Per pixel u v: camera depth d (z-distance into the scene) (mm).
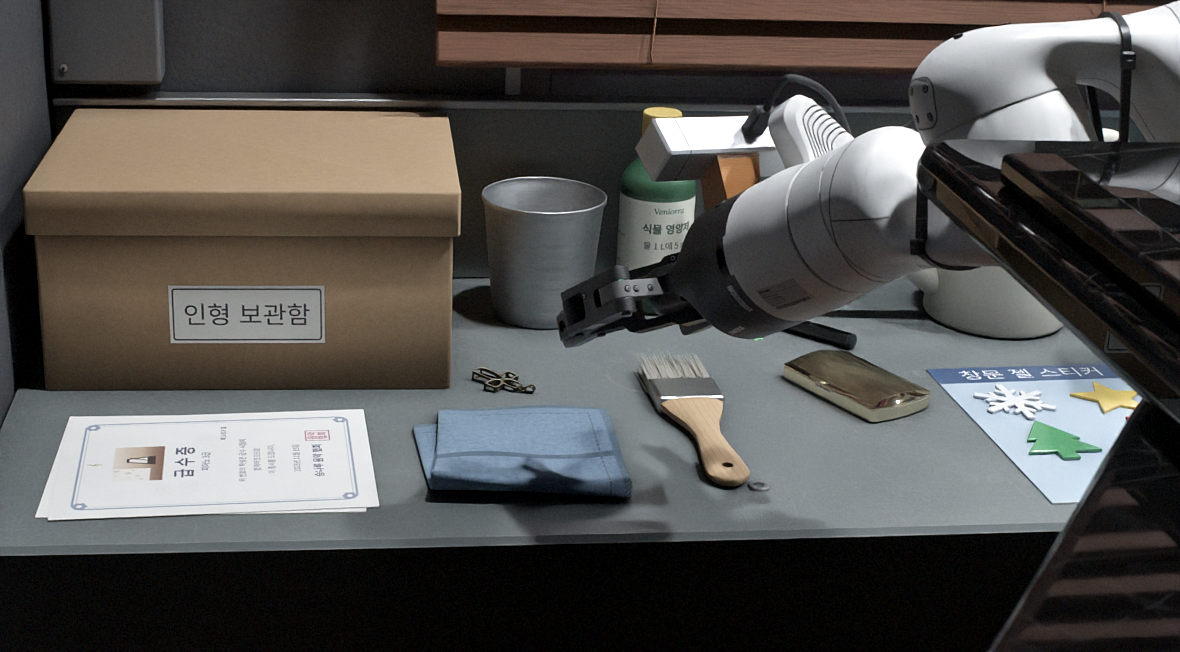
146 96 1277
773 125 898
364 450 1059
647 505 1008
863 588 1003
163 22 1271
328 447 1061
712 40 1280
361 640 974
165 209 1085
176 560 942
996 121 713
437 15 1255
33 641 949
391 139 1216
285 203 1092
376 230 1105
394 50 1306
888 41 1298
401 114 1283
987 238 584
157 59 1253
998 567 1010
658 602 989
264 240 1104
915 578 1005
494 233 1250
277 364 1136
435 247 1118
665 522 988
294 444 1063
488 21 1259
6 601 938
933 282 1301
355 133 1227
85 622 949
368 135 1223
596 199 1283
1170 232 561
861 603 1007
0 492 988
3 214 1093
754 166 920
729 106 1330
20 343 1149
